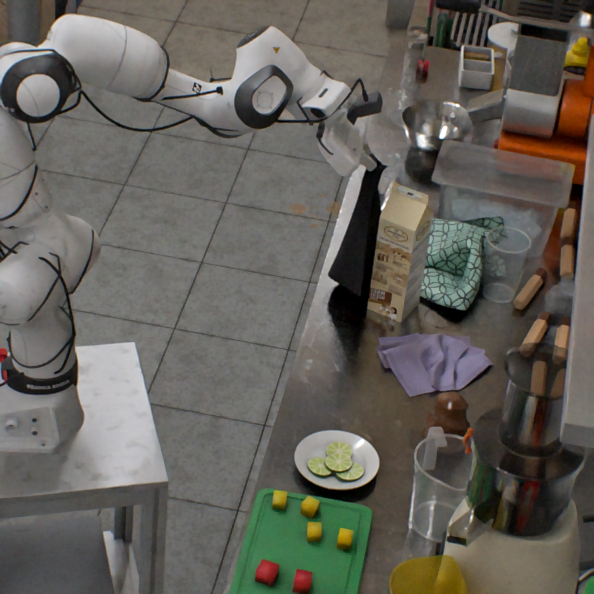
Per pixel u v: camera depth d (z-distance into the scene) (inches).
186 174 190.37
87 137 194.75
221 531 145.89
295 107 112.18
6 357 115.06
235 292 173.51
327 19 223.26
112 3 221.50
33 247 108.35
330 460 107.29
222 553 143.81
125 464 114.87
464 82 148.19
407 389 114.56
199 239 180.47
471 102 137.42
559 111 134.18
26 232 109.31
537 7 162.81
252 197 187.83
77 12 218.67
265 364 164.61
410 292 119.80
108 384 121.38
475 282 121.67
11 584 125.87
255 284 174.91
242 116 109.52
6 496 111.40
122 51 104.86
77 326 166.71
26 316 106.48
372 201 115.62
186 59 211.36
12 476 112.96
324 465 107.14
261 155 194.97
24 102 101.48
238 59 110.81
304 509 103.03
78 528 131.11
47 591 125.63
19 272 106.32
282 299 173.26
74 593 125.71
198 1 224.10
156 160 192.14
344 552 101.12
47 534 130.30
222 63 211.36
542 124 134.32
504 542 93.25
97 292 171.41
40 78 101.40
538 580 94.27
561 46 130.83
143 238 179.70
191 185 188.67
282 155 195.37
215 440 155.17
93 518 132.12
